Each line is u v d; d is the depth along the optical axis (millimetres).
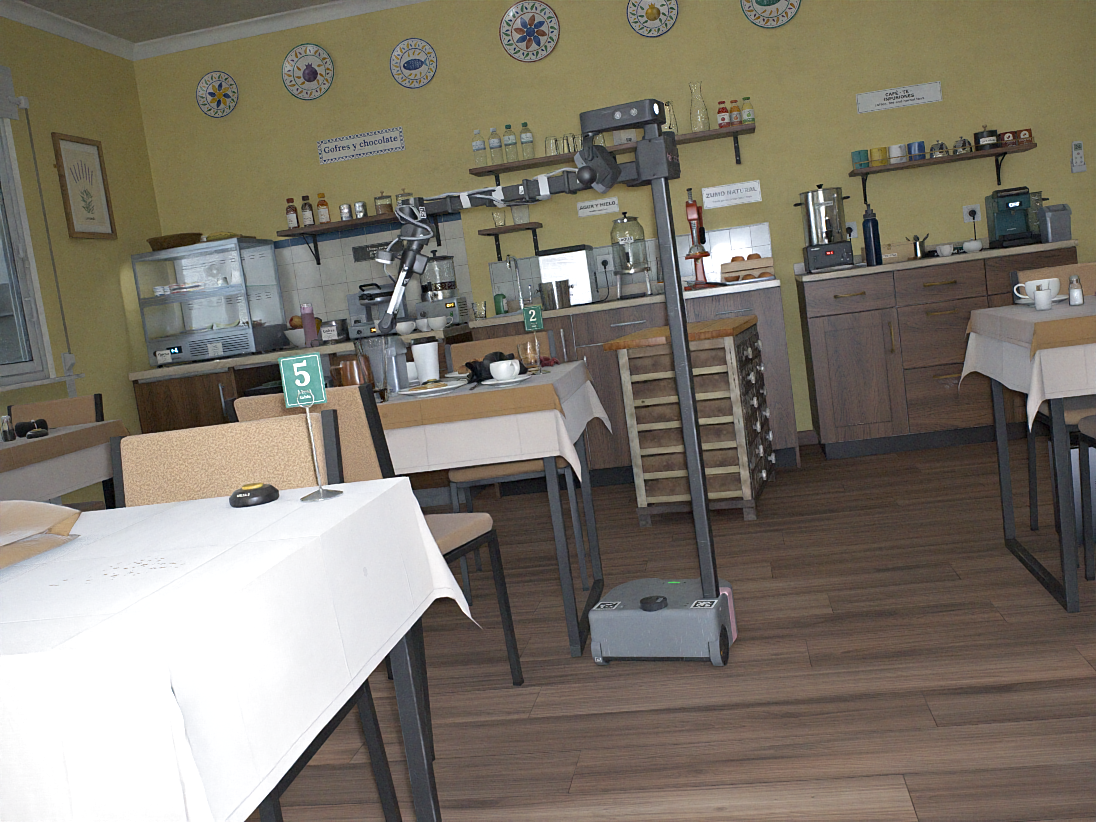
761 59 5370
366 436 2260
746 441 4068
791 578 3288
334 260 5884
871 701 2309
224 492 1708
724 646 2644
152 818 866
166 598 998
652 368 4179
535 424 2757
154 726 860
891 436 5033
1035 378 2537
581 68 5527
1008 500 3242
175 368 5368
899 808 1849
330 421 1695
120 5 5167
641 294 5292
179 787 863
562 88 5557
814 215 5173
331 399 2265
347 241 5857
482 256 5746
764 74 5378
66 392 5008
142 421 5471
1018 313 2873
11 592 1118
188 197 5985
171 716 847
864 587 3097
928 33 5220
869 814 1844
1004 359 2893
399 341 3158
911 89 5265
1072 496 2972
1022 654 2440
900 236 5371
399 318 5504
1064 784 1844
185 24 5644
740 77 5399
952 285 4831
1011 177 5244
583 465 3425
